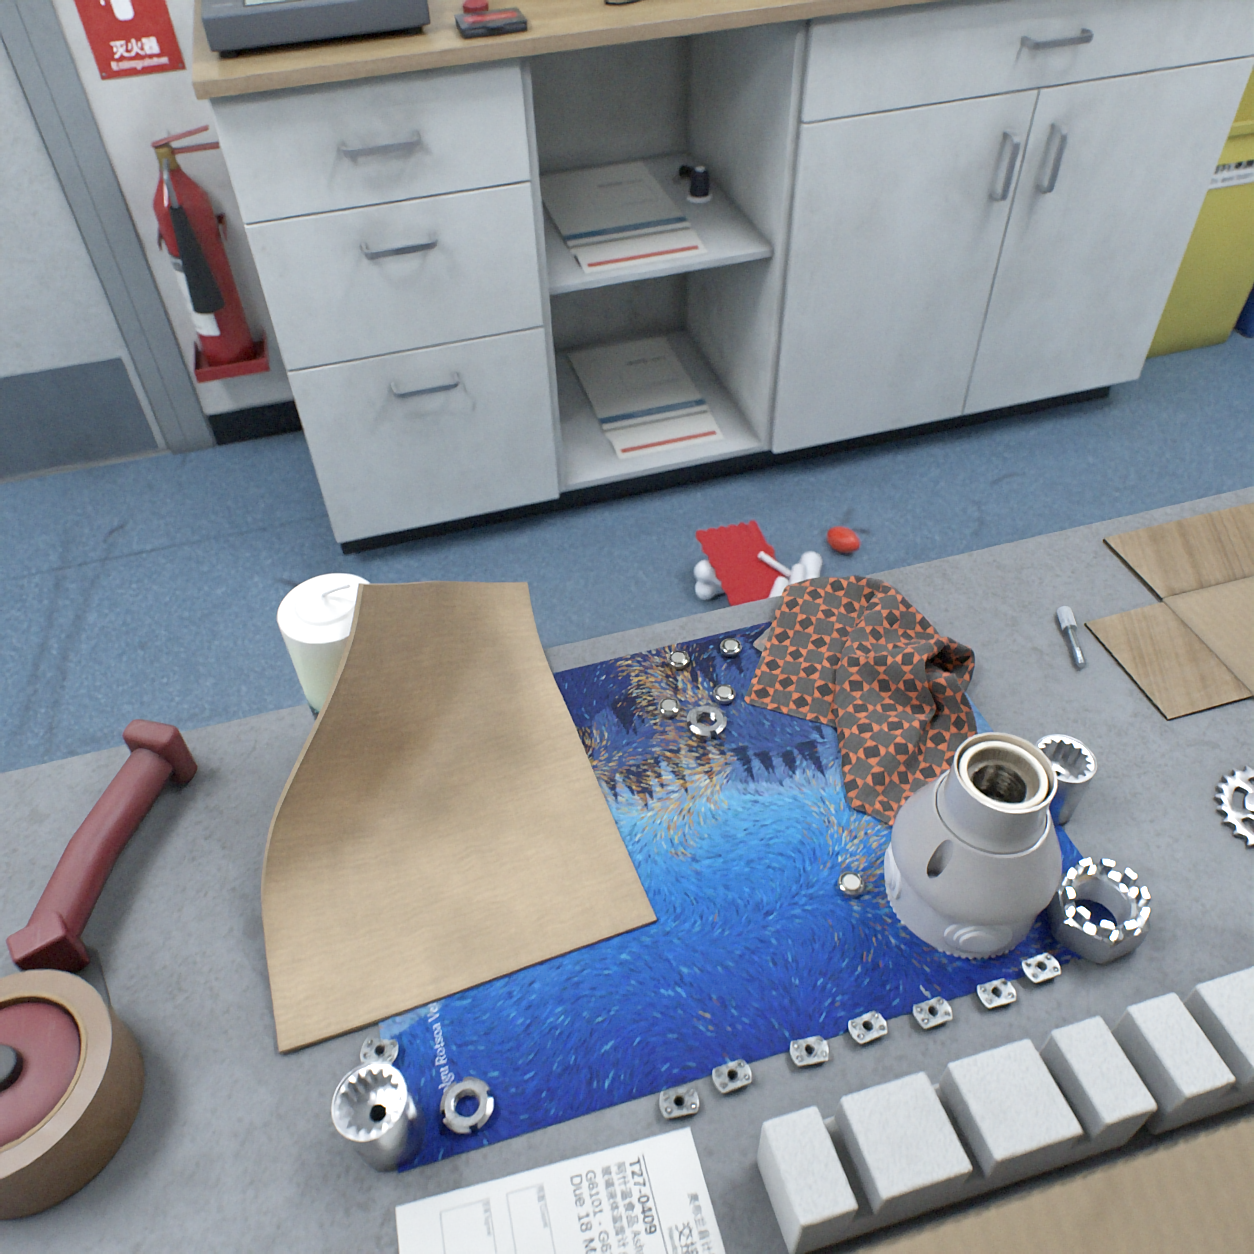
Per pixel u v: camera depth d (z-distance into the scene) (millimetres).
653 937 596
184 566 2136
